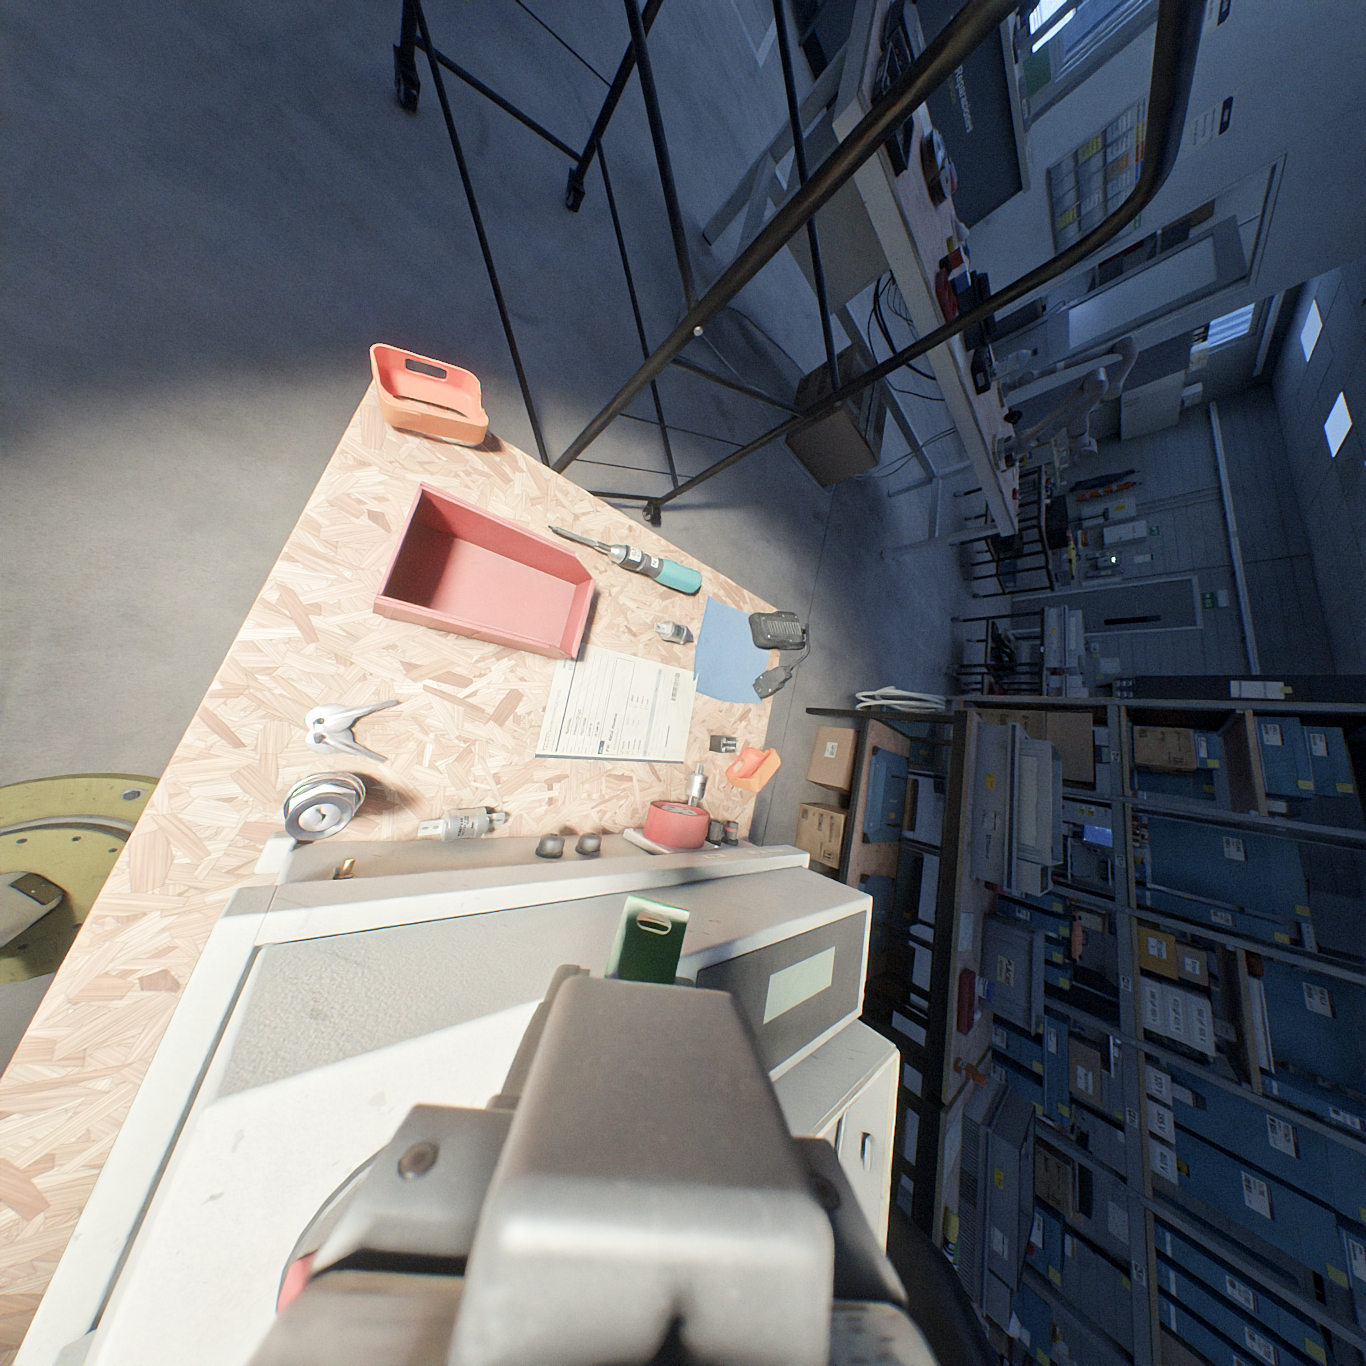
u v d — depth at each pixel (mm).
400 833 313
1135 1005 1477
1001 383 2124
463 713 346
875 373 806
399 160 987
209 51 778
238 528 785
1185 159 2606
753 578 1928
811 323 2400
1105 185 2776
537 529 396
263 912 170
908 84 344
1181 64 361
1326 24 2111
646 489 1491
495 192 1145
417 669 324
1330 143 2437
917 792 2402
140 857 230
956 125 2549
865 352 2132
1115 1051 4437
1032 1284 1400
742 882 363
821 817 2029
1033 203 2932
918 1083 3243
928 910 3541
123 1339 95
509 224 1169
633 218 1488
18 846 560
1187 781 1732
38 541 637
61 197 661
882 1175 320
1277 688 1575
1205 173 2641
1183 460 6250
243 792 257
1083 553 6714
